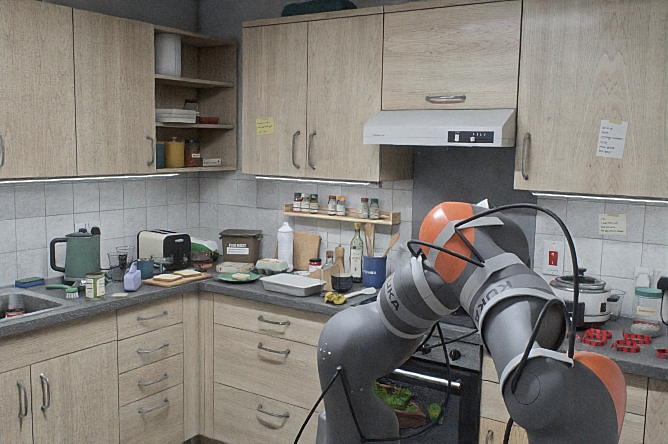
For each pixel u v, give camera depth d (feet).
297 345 9.571
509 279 3.437
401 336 4.560
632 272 8.728
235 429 10.417
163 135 12.116
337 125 9.832
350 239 11.149
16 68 8.647
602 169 7.819
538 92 8.154
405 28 9.077
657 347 7.457
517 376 2.895
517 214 9.514
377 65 9.369
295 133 10.163
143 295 9.514
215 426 10.661
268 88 10.493
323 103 9.936
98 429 9.200
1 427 8.009
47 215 10.356
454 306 4.276
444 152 10.058
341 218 10.865
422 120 8.688
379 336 4.753
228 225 12.682
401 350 4.793
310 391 9.513
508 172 9.533
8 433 8.090
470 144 8.191
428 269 4.303
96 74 9.657
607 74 7.697
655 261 8.561
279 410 9.873
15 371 8.101
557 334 3.348
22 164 8.823
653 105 7.458
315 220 11.518
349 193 11.079
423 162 10.268
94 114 9.684
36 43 8.849
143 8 11.593
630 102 7.587
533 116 8.214
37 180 9.163
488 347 3.348
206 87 12.556
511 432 7.872
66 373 8.701
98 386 9.142
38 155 9.003
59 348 8.584
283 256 11.276
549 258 9.275
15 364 8.094
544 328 3.239
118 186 11.432
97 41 9.626
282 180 11.845
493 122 8.106
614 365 2.996
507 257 3.566
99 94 9.727
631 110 7.588
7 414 8.059
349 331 4.726
